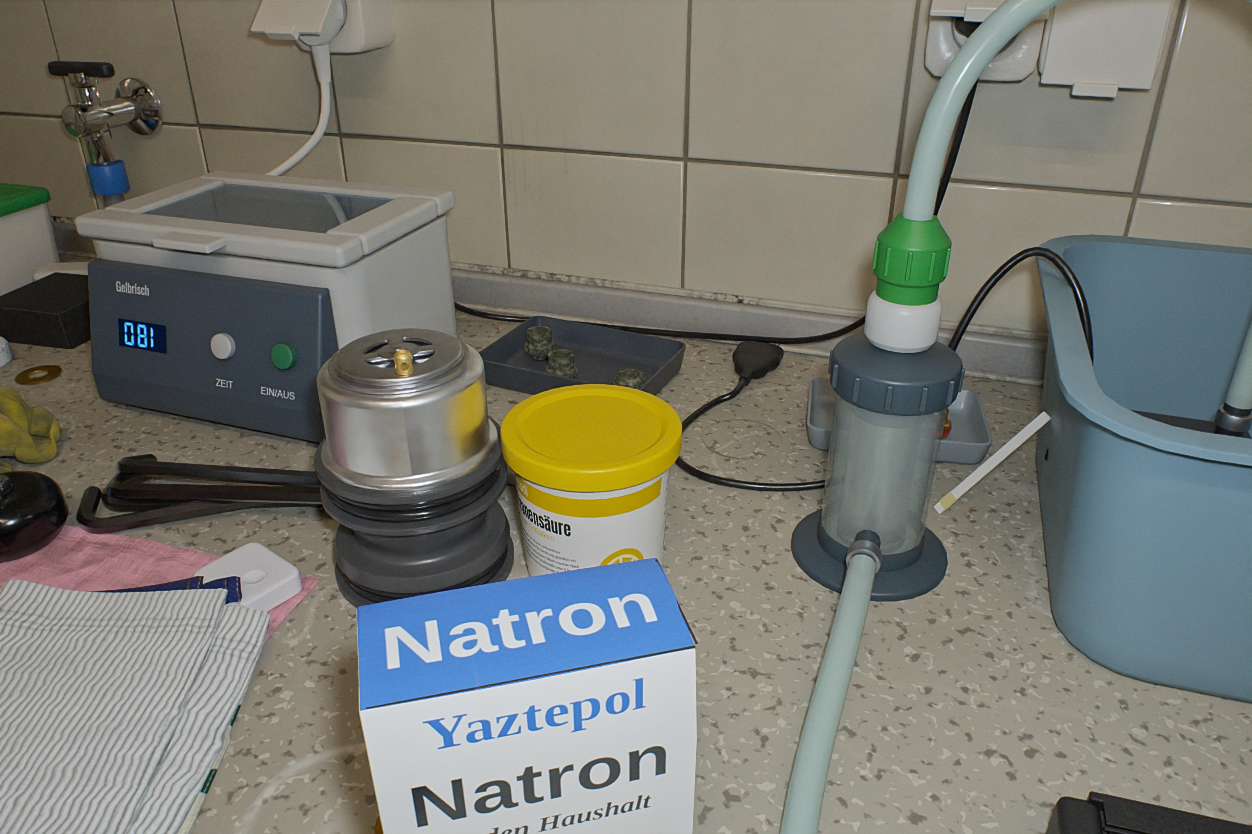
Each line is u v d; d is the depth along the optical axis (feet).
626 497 1.340
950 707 1.259
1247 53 1.757
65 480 1.793
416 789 0.748
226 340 1.842
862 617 1.290
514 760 0.761
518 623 0.784
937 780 1.151
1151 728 1.220
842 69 2.028
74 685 1.224
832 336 2.143
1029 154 1.973
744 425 1.973
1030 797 1.126
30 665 1.255
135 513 1.624
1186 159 1.874
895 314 1.317
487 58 2.299
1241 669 1.217
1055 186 1.986
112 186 2.642
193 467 1.687
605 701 0.756
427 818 0.767
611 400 1.490
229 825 1.098
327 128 2.551
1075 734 1.213
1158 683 1.279
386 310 1.915
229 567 1.473
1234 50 1.762
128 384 1.978
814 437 1.853
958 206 2.073
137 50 2.653
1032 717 1.241
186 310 1.881
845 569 1.494
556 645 0.760
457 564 1.423
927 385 1.317
